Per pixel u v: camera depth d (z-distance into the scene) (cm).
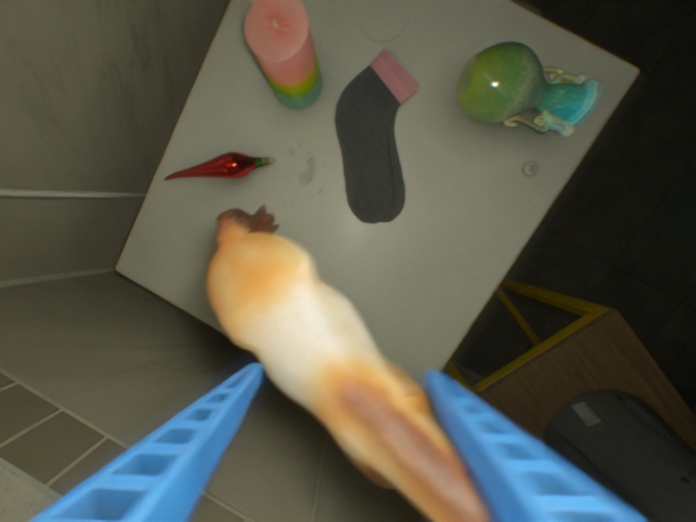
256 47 26.0
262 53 26.0
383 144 34.9
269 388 42.3
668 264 110.9
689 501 36.9
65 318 34.6
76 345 31.9
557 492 5.1
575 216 112.1
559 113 30.1
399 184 35.5
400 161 35.4
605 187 109.9
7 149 28.2
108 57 32.2
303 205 37.2
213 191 38.2
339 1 34.0
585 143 33.2
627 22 102.9
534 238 114.6
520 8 32.2
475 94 28.3
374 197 35.8
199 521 22.7
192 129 37.5
